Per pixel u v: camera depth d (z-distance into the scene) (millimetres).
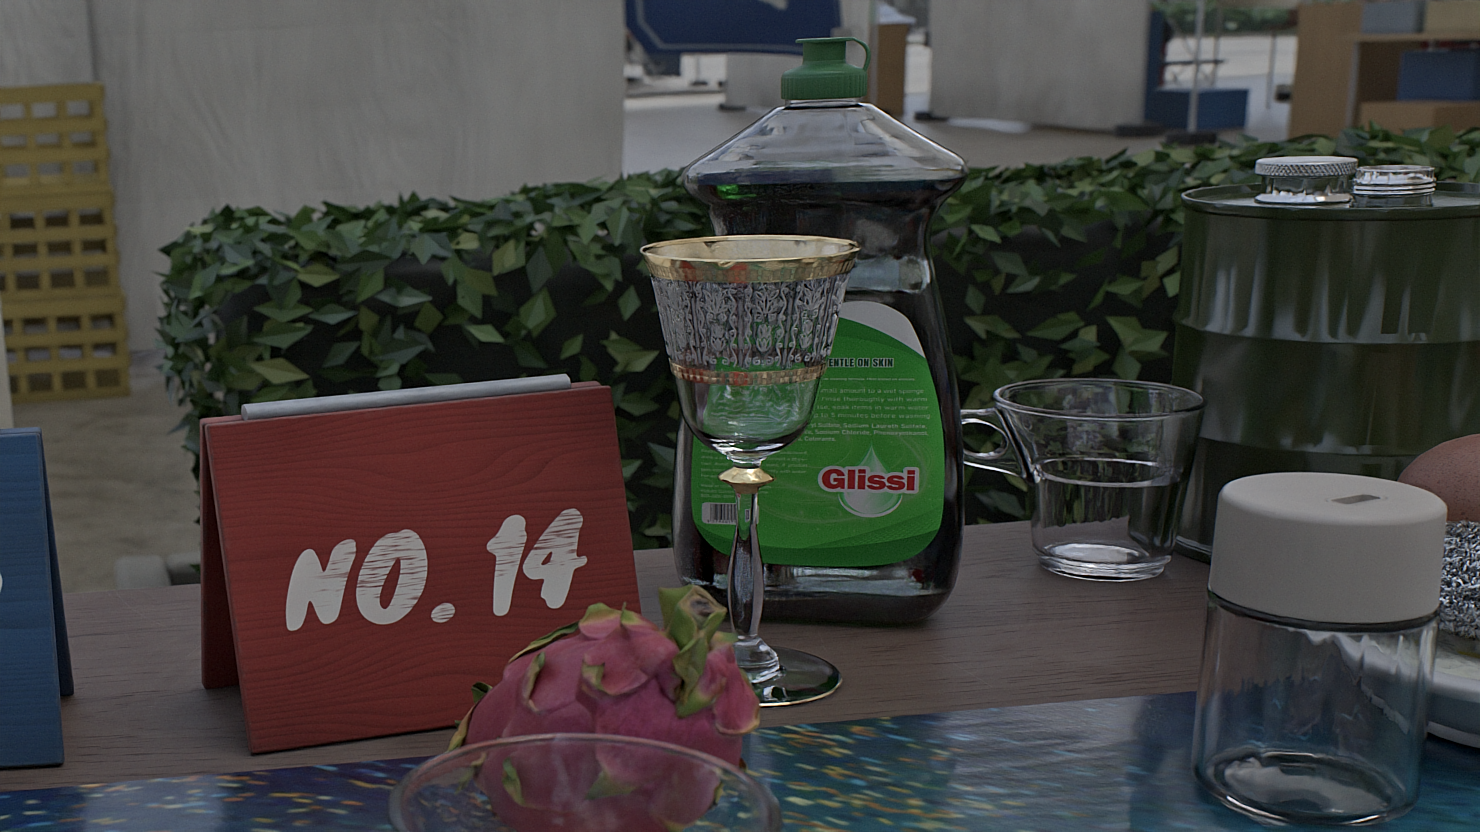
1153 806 555
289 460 636
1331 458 745
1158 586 765
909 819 555
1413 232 714
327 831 567
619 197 1403
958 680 670
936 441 709
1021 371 1421
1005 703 645
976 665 684
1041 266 1435
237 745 642
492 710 525
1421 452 736
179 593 825
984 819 552
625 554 662
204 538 662
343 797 592
